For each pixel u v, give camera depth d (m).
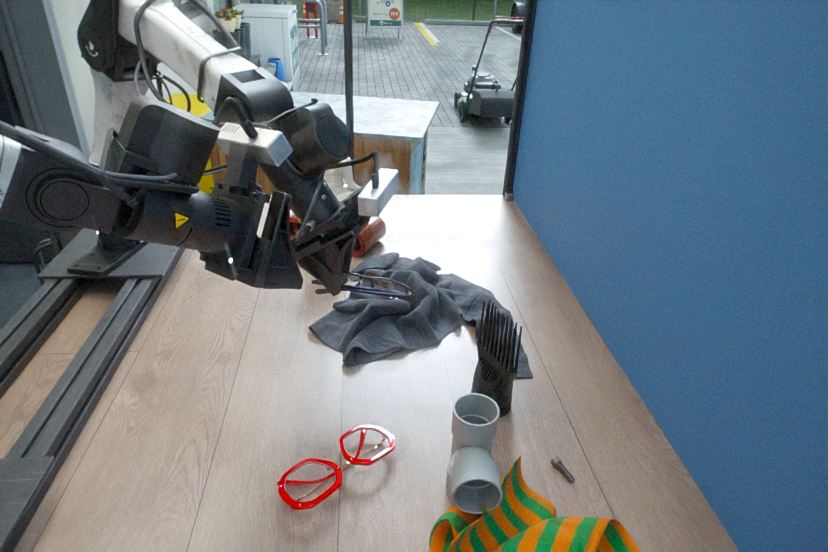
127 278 1.000
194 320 0.896
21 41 2.359
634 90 0.780
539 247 1.172
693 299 0.649
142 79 0.786
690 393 0.658
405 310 0.899
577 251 0.991
